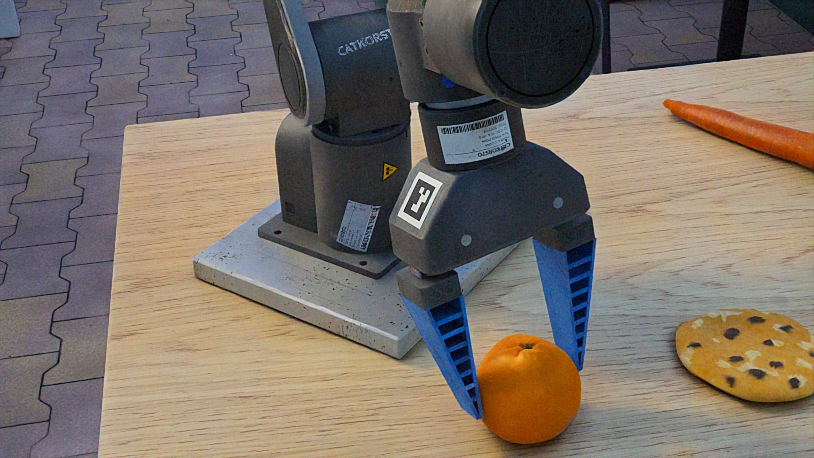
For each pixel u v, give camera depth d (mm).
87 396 1994
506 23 426
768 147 823
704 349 620
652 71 971
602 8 2483
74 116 2975
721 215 766
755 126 832
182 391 625
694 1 3550
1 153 2806
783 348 623
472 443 582
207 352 654
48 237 2458
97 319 2192
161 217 787
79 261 2371
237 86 3106
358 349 652
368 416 602
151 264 736
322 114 640
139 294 707
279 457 577
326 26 637
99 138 2860
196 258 710
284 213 731
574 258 569
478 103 507
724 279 701
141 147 879
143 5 3675
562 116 902
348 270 693
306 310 668
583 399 608
